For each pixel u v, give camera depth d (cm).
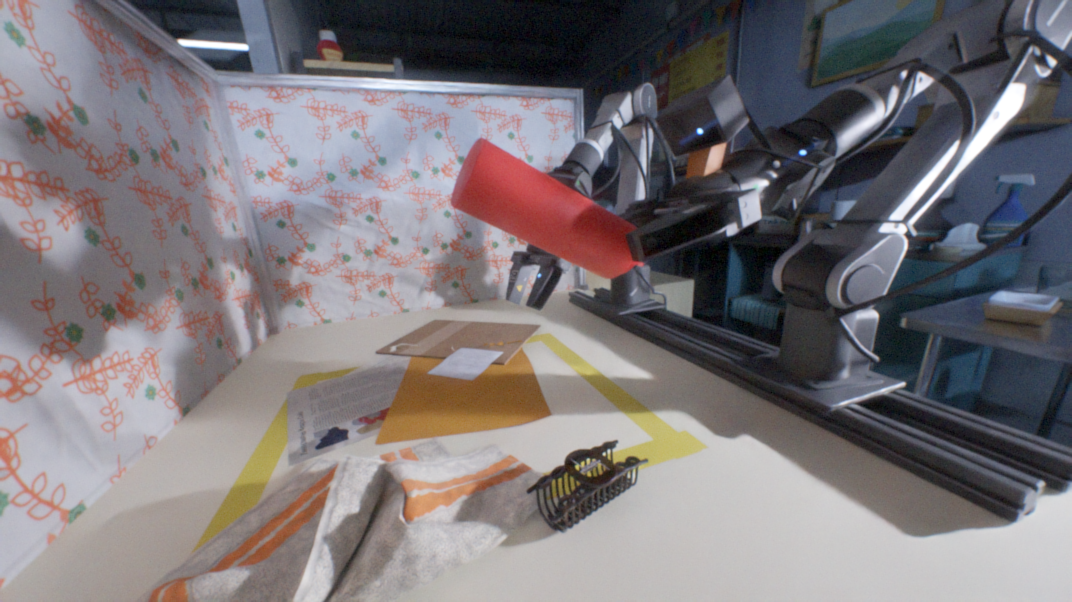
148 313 48.0
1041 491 28.5
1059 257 137.1
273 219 85.5
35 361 33.0
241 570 24.5
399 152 90.9
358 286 95.1
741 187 34.1
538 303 61.4
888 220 38.1
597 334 74.8
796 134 36.2
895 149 176.5
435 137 92.8
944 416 37.0
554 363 62.2
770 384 45.0
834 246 43.6
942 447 32.9
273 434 46.3
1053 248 138.0
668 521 30.3
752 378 48.5
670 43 294.7
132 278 46.1
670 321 73.9
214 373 61.2
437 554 25.6
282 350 76.6
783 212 40.0
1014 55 35.5
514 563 27.6
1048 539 27.0
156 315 49.4
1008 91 37.3
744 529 29.2
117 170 46.4
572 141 105.0
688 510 31.3
